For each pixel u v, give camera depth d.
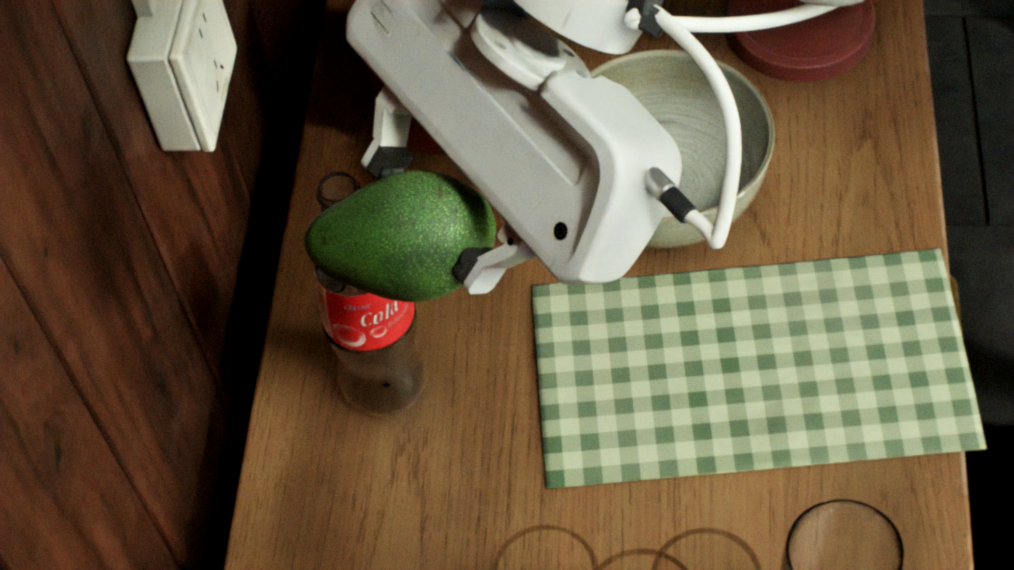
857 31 1.251
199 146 1.033
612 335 1.138
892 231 1.166
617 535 1.057
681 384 1.111
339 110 1.279
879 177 1.194
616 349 1.132
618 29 0.764
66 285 0.889
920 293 1.131
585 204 0.762
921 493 1.052
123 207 0.977
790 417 1.089
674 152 0.775
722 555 1.042
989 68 2.350
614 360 1.127
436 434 1.112
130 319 0.991
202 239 1.134
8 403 0.813
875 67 1.251
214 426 1.166
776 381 1.105
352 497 1.091
